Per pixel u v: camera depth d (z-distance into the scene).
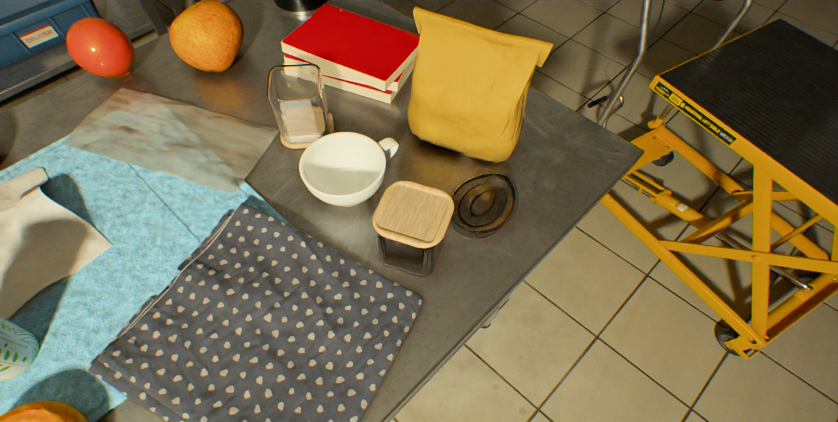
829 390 1.263
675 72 1.061
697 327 1.362
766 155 0.926
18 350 0.428
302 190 0.567
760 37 1.129
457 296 0.490
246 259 0.501
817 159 0.918
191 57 0.637
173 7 1.876
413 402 1.253
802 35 1.131
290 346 0.455
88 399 0.432
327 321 0.467
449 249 0.521
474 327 0.474
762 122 0.973
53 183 0.571
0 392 0.436
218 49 0.634
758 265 1.117
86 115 0.640
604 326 1.367
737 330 1.240
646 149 1.602
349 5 0.777
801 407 1.240
